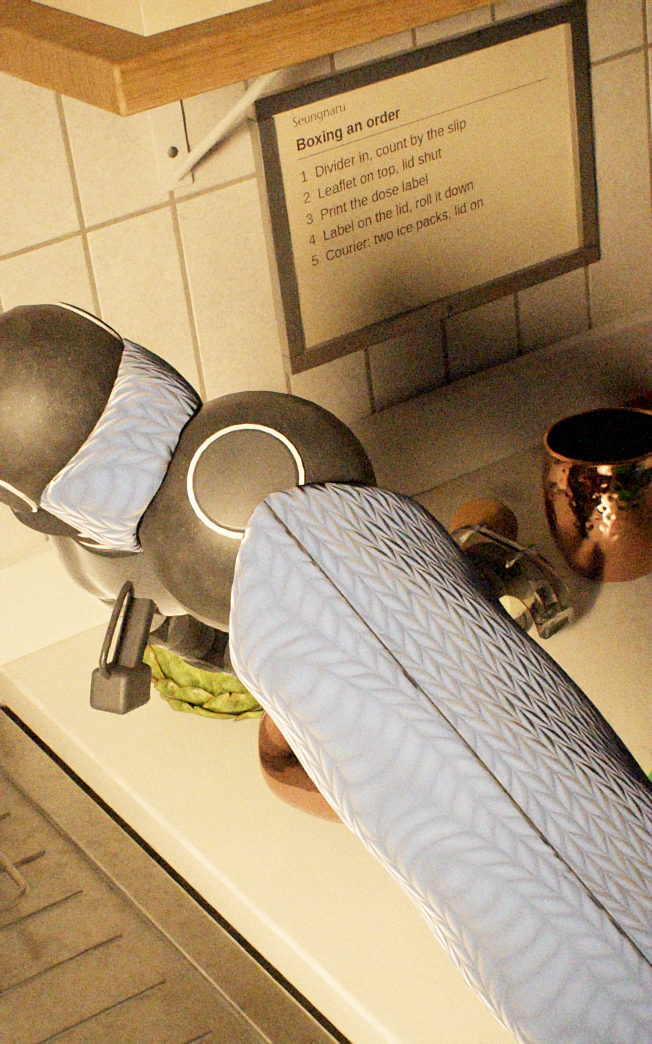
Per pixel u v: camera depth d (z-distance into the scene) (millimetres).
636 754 1184
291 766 1128
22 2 1161
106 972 1126
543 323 1544
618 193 1536
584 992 630
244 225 1381
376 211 1421
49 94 1275
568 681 683
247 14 1052
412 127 1411
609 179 1526
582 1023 630
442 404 1496
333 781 689
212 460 704
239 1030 1068
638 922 627
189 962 1114
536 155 1474
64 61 1055
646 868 638
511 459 1545
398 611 675
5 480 742
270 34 1042
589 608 1336
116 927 1157
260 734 1149
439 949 1058
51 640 1397
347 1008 1040
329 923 1090
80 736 1292
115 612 839
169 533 713
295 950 1078
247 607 697
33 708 1347
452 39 1396
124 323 1361
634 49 1496
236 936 1182
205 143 1272
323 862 1138
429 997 1026
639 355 1577
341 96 1373
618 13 1476
